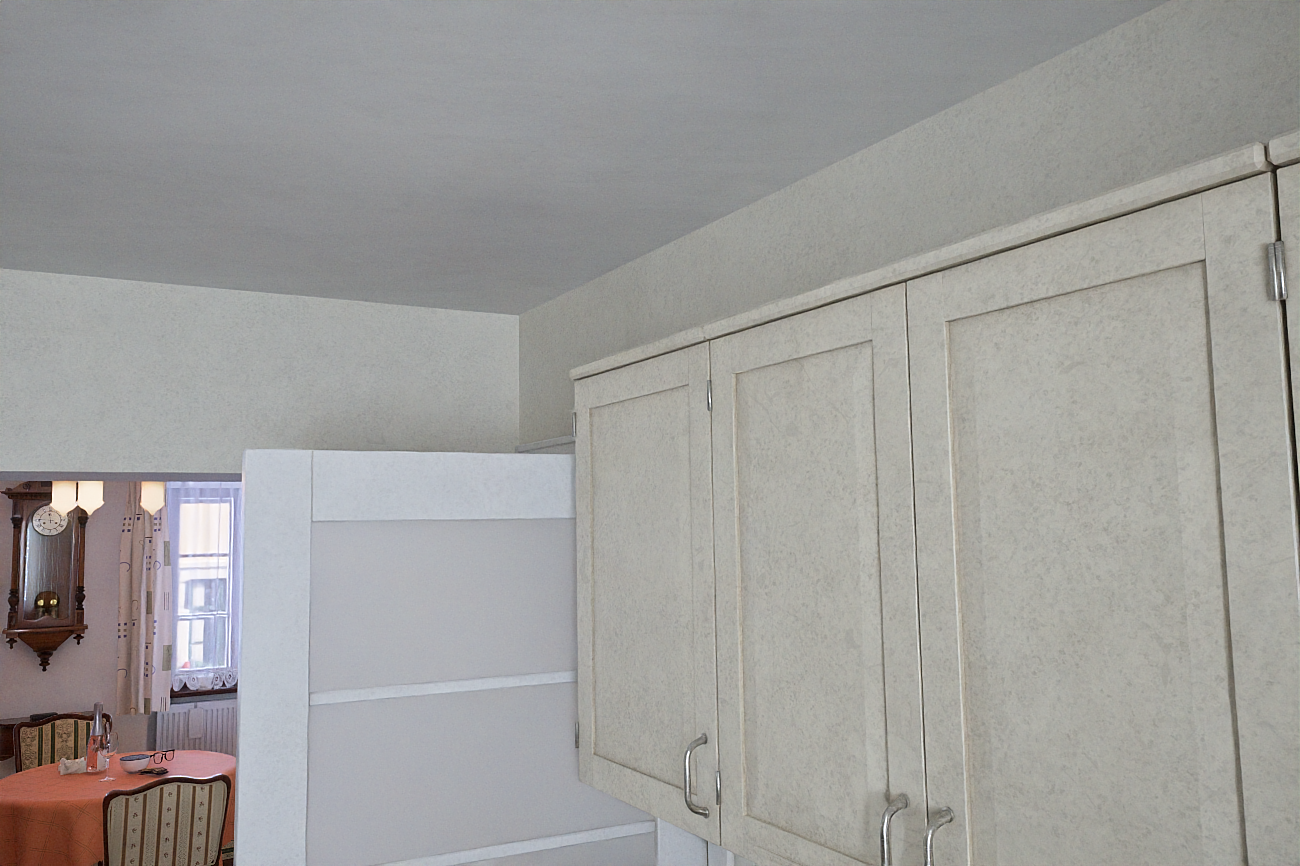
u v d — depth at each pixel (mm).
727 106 1532
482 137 1637
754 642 1387
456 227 2118
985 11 1264
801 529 1307
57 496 4738
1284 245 802
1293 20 1125
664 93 1483
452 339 2895
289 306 2690
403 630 1834
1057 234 986
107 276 2475
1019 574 1011
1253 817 809
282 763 1708
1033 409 1002
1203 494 856
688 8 1242
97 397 2460
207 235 2149
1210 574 849
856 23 1287
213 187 1854
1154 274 902
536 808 1915
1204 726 848
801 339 1317
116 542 6813
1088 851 936
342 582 1794
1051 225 974
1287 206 801
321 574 1779
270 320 2664
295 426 2671
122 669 6649
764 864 1351
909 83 1465
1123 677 911
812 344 1297
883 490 1178
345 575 1797
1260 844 804
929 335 1123
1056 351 981
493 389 2941
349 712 1780
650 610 1631
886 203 1665
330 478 1783
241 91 1455
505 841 1883
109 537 6796
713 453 1485
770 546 1363
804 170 1814
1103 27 1312
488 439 2921
